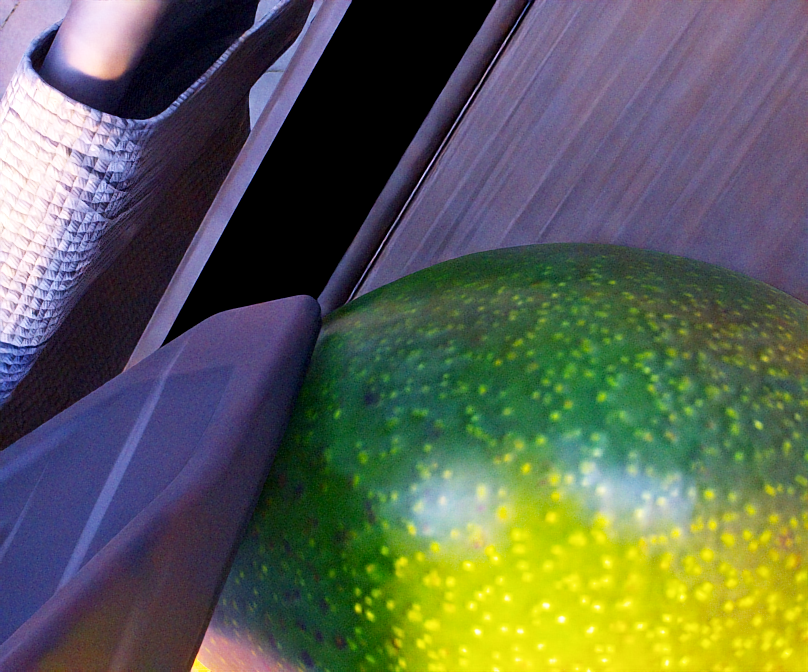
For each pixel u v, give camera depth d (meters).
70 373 0.384
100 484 0.141
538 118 0.175
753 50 0.168
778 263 0.177
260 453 0.139
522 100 0.175
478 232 0.181
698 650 0.130
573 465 0.131
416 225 0.182
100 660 0.113
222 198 0.186
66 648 0.110
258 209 0.185
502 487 0.132
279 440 0.144
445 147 0.179
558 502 0.130
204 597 0.127
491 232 0.181
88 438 0.148
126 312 0.416
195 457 0.135
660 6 0.168
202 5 0.427
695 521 0.129
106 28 0.267
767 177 0.173
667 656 0.130
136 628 0.118
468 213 0.181
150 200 0.338
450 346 0.141
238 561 0.152
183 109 0.303
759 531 0.130
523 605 0.131
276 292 0.188
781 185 0.173
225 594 0.156
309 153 0.181
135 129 0.275
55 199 0.277
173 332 0.193
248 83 0.427
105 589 0.116
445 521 0.134
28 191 0.276
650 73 0.171
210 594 0.128
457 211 0.181
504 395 0.135
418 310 0.147
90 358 0.395
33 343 0.299
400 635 0.137
